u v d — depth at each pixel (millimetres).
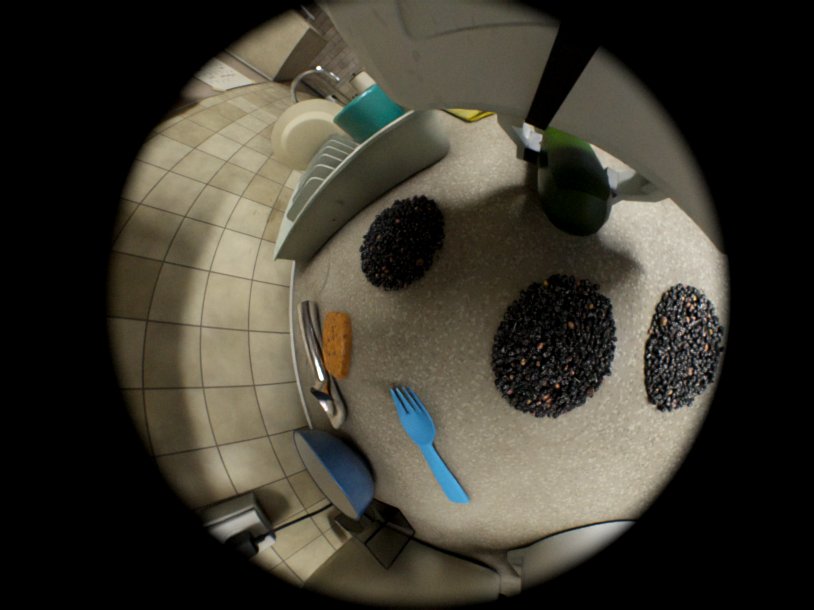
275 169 256
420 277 129
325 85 464
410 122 83
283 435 159
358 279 169
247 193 191
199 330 96
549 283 80
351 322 167
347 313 172
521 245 93
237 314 171
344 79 520
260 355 193
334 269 199
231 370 132
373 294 154
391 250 144
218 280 142
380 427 132
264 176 227
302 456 128
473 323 105
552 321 72
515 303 90
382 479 120
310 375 215
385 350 139
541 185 53
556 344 69
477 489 69
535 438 64
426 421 102
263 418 145
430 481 93
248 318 191
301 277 269
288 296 284
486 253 106
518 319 86
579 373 56
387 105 94
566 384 60
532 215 89
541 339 76
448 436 98
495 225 104
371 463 132
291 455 146
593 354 53
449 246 121
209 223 118
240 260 189
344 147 214
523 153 59
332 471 82
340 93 660
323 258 223
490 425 85
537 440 63
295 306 271
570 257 73
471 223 114
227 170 127
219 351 122
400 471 111
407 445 114
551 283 79
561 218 50
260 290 225
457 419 98
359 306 163
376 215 162
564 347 66
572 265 72
